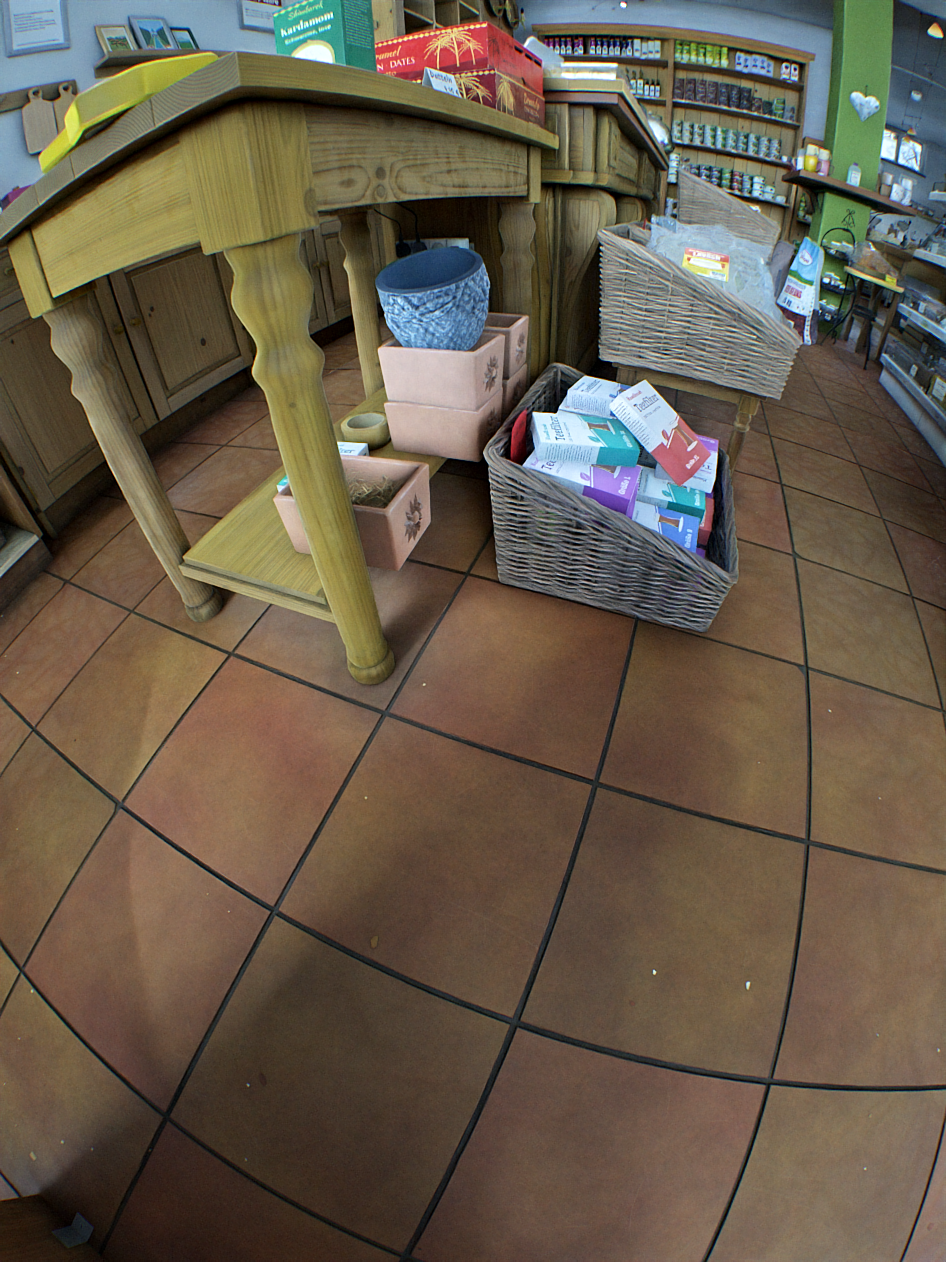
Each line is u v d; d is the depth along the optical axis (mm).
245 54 157
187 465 1339
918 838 541
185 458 1374
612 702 744
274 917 546
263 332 373
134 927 519
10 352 798
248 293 337
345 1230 289
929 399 1397
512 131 512
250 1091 397
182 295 1238
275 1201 304
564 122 666
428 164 436
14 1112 294
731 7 1668
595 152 737
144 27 630
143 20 606
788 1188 273
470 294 690
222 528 818
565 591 874
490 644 827
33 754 691
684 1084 394
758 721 705
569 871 584
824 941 478
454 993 489
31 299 394
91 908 528
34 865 558
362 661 743
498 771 678
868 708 701
